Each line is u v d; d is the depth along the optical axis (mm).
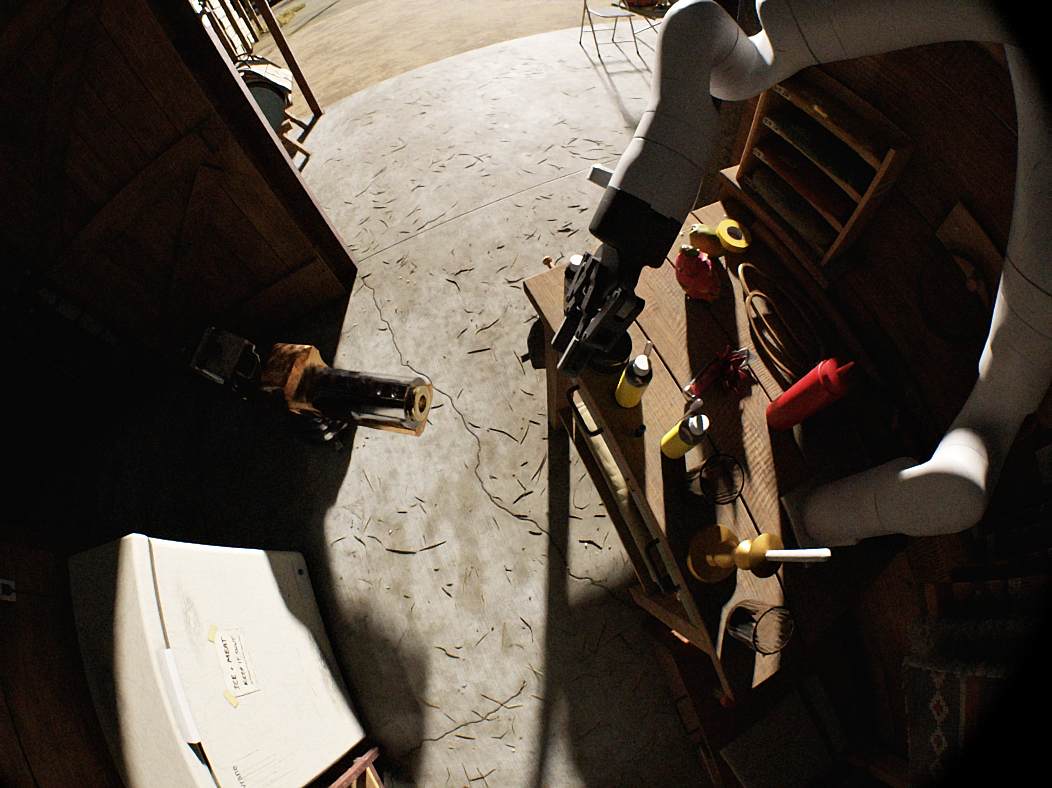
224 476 1612
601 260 331
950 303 253
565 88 2563
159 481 1681
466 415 1519
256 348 1931
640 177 259
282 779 518
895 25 63
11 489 1693
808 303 536
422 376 1638
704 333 580
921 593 206
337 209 2330
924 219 262
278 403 1226
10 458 1673
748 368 535
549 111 2416
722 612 385
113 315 1292
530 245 1846
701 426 401
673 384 556
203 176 1078
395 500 1416
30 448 1752
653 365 577
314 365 1320
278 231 1453
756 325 563
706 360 559
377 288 1921
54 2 285
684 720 744
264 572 1056
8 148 501
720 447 494
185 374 1862
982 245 161
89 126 689
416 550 1312
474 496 1367
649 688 900
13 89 383
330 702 922
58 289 1038
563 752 841
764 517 428
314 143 2929
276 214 1384
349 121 2982
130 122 780
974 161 131
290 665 888
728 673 336
